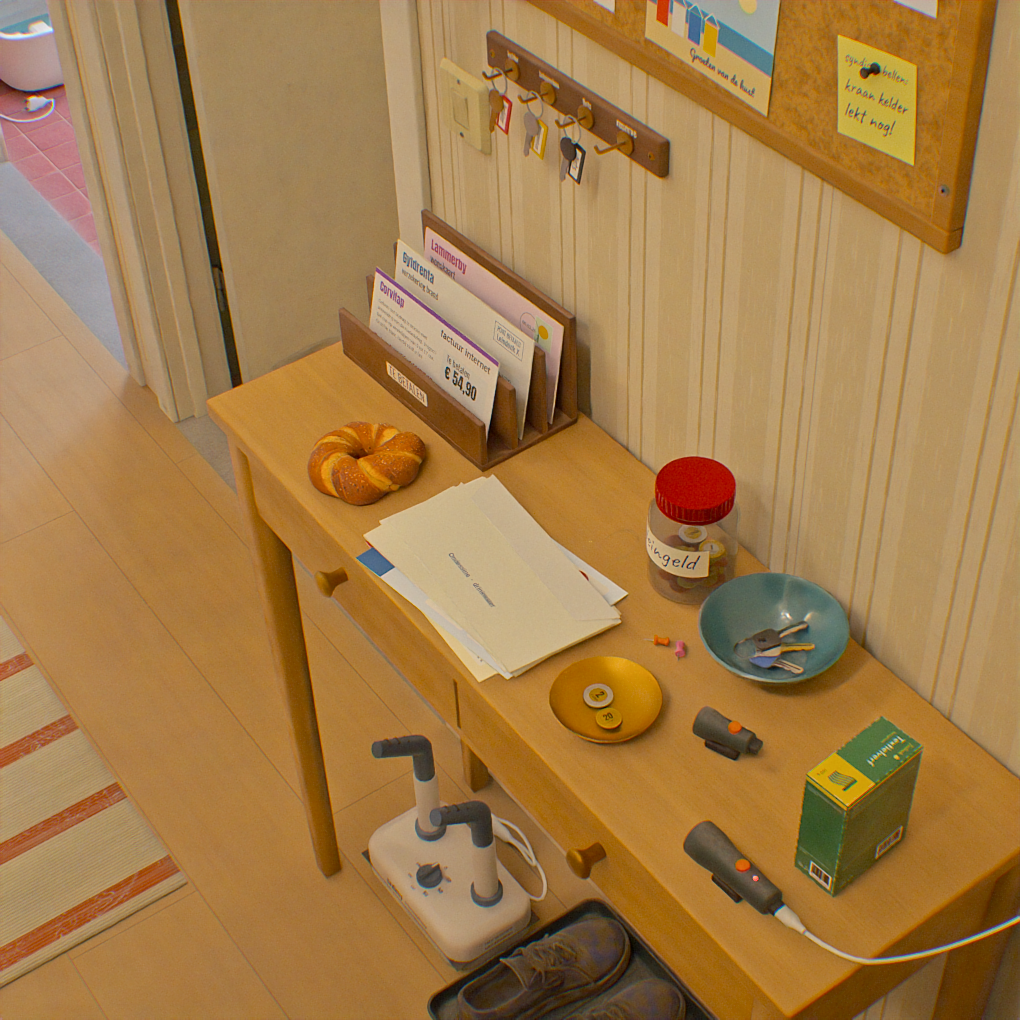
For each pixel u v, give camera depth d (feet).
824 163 4.154
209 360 9.886
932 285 4.099
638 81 4.751
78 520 9.411
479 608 5.042
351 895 7.549
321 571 5.507
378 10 8.944
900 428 4.438
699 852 4.322
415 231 6.238
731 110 4.369
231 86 8.717
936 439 4.334
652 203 4.954
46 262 11.274
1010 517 4.219
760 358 4.834
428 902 7.234
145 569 9.111
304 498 5.484
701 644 4.970
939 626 4.659
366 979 7.229
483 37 5.339
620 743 4.708
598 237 5.281
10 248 11.437
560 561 5.167
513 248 5.762
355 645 8.664
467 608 5.044
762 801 4.546
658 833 4.480
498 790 7.961
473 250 5.719
